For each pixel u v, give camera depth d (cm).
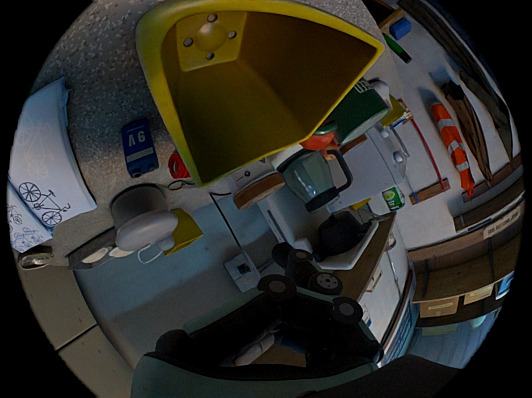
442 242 80.9
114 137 9.1
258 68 9.8
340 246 32.7
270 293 7.6
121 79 5.5
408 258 116.9
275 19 5.7
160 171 18.7
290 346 7.2
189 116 8.9
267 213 45.3
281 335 7.7
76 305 12.1
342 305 6.7
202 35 6.1
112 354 12.5
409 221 109.7
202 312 39.6
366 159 46.5
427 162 81.9
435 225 87.1
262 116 10.4
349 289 48.2
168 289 37.7
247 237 55.5
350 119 13.6
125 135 8.8
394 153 41.0
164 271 39.2
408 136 88.3
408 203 106.8
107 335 19.1
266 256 56.1
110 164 11.0
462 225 54.6
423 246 100.6
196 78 8.8
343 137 15.5
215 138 9.1
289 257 13.8
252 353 6.3
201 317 5.5
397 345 73.8
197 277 43.3
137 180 16.6
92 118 5.8
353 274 55.2
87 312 15.0
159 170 18.3
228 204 56.6
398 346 74.2
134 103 8.1
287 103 10.4
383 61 16.9
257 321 5.9
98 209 14.3
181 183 25.9
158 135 13.0
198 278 43.3
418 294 85.4
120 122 8.4
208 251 47.9
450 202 70.9
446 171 68.9
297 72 8.0
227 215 55.0
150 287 35.2
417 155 87.5
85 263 19.0
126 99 7.2
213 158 8.9
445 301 55.2
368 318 67.5
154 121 11.2
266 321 6.2
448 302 51.8
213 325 5.1
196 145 8.7
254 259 53.7
